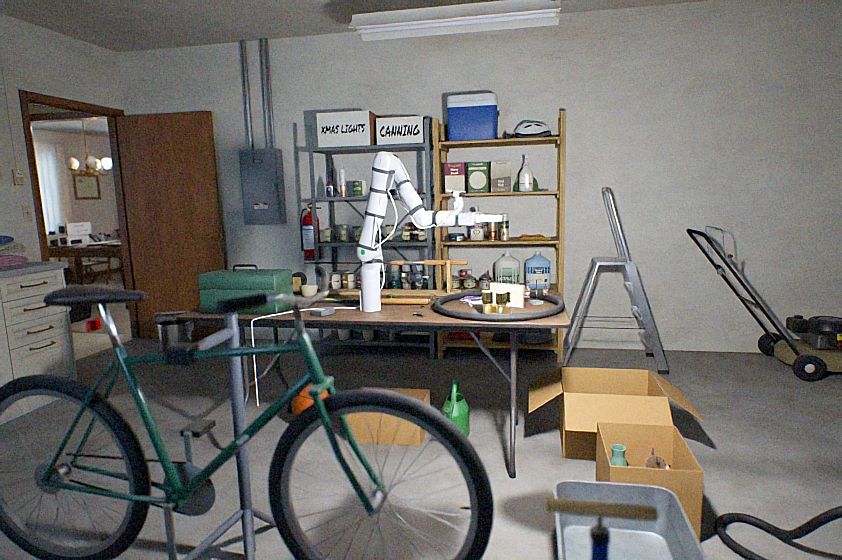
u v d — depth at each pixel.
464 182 4.135
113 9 3.787
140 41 4.561
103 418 1.645
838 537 2.010
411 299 2.730
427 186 4.109
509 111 4.321
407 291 3.022
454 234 4.188
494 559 1.941
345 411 1.500
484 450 2.762
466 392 3.571
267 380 3.912
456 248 4.579
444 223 2.398
